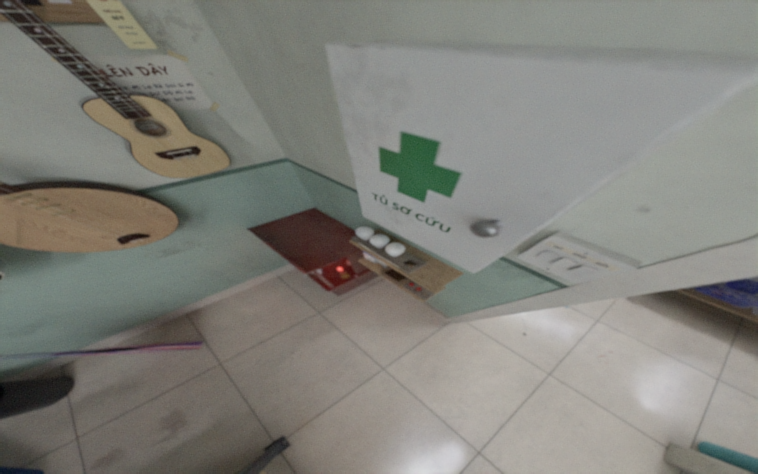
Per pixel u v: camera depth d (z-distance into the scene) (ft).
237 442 3.319
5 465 3.122
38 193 1.798
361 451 3.262
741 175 0.665
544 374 4.016
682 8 0.519
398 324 4.666
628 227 0.983
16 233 1.936
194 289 4.270
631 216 0.940
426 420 3.528
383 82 0.716
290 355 4.204
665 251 0.968
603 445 3.337
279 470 3.114
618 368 4.100
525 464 3.182
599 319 4.792
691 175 0.731
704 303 5.101
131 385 3.829
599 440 3.377
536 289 1.809
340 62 0.757
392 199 1.291
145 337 4.419
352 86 0.808
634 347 4.375
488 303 2.672
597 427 3.487
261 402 3.675
